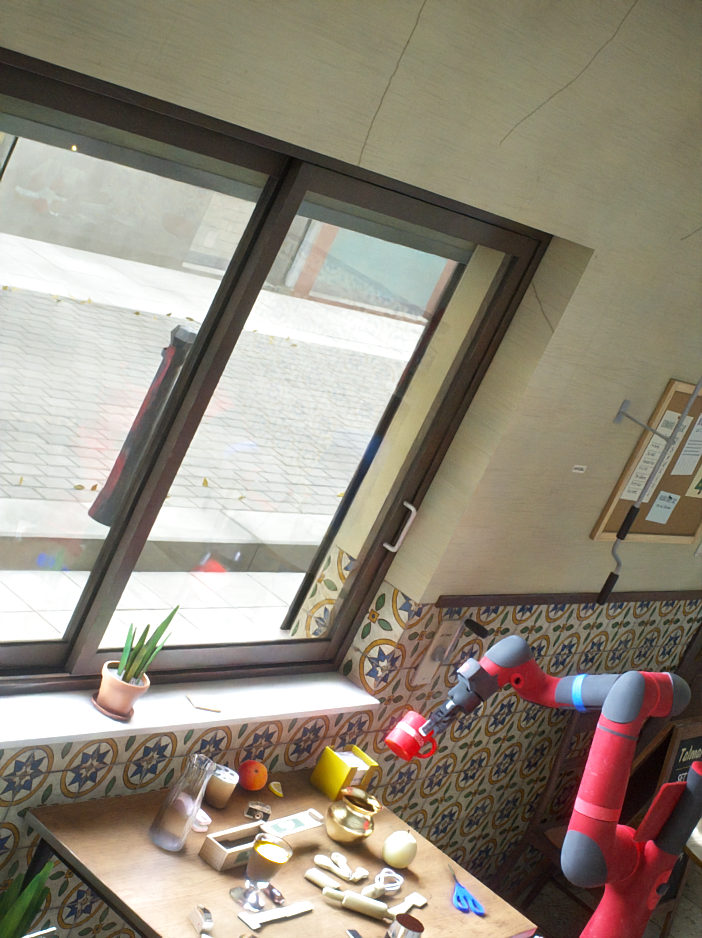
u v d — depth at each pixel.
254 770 4.045
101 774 3.746
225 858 3.641
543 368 4.308
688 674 6.277
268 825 3.848
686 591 5.805
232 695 4.090
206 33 2.864
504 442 4.349
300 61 3.074
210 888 3.566
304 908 3.649
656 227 4.382
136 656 3.648
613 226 4.214
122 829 3.630
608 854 3.945
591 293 4.300
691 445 5.208
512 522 4.603
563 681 4.265
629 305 4.484
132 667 3.664
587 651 5.441
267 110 3.076
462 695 4.223
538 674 4.294
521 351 4.305
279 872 3.767
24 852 3.674
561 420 4.520
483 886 4.158
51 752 3.566
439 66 3.381
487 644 4.866
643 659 5.850
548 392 4.390
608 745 3.925
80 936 4.022
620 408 4.741
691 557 5.709
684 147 4.283
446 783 5.143
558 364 4.356
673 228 4.454
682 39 4.016
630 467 4.945
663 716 4.041
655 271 4.498
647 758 5.675
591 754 3.958
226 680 4.158
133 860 3.530
